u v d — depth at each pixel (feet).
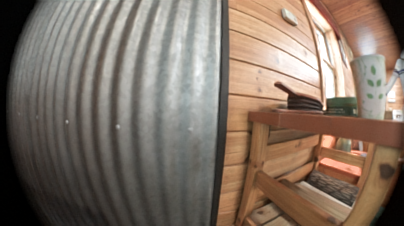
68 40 0.575
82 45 0.668
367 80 0.252
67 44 0.579
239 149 1.287
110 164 0.811
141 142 0.877
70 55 0.634
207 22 1.050
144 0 0.810
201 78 1.047
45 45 0.444
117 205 0.785
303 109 1.035
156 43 0.908
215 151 1.074
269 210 1.225
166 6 0.908
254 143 1.221
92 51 0.707
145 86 0.884
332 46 2.866
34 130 0.432
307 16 1.873
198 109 1.040
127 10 0.791
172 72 0.946
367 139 0.215
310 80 1.747
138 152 0.876
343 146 1.565
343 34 3.748
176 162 1.003
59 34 0.503
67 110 0.636
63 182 0.579
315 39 1.856
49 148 0.522
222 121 1.061
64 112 0.645
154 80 0.934
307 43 1.772
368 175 0.180
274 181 0.913
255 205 1.438
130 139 0.884
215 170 1.093
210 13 1.050
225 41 1.052
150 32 0.861
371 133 0.199
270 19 1.431
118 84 0.807
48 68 0.519
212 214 1.070
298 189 1.064
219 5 1.041
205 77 1.061
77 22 0.591
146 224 0.894
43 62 0.453
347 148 1.470
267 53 1.386
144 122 0.892
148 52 0.871
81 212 0.598
